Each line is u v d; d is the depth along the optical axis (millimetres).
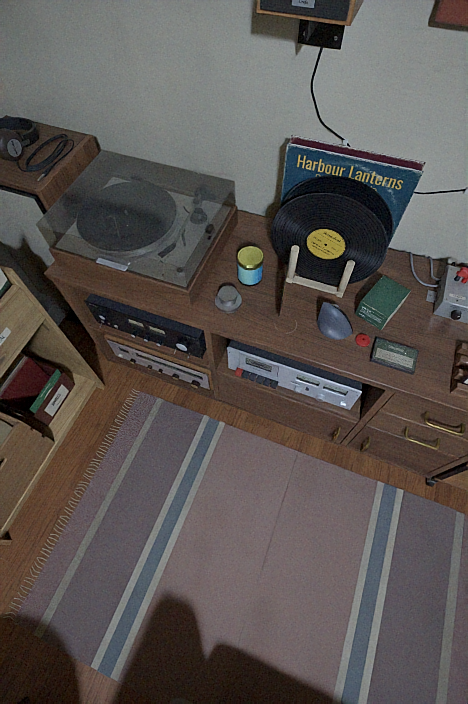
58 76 1168
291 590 1328
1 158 1135
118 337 1392
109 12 960
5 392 1440
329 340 1011
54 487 1523
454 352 984
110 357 1640
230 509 1461
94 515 1463
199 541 1410
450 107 856
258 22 859
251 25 868
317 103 954
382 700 1182
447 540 1391
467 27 737
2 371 1113
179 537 1419
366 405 1173
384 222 930
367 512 1444
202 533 1423
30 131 1160
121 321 1303
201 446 1583
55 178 1131
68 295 1247
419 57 803
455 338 1005
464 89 819
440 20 710
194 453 1569
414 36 778
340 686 1200
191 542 1410
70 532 1437
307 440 1589
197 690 1205
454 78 810
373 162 849
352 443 1382
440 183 1003
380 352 973
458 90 825
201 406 1674
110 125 1248
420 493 1476
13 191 1125
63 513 1474
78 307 1318
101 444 1603
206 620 1293
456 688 1191
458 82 813
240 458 1555
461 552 1372
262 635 1269
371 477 1510
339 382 1098
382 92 881
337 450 1565
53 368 1544
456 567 1349
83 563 1385
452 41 762
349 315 1048
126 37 995
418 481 1498
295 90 948
